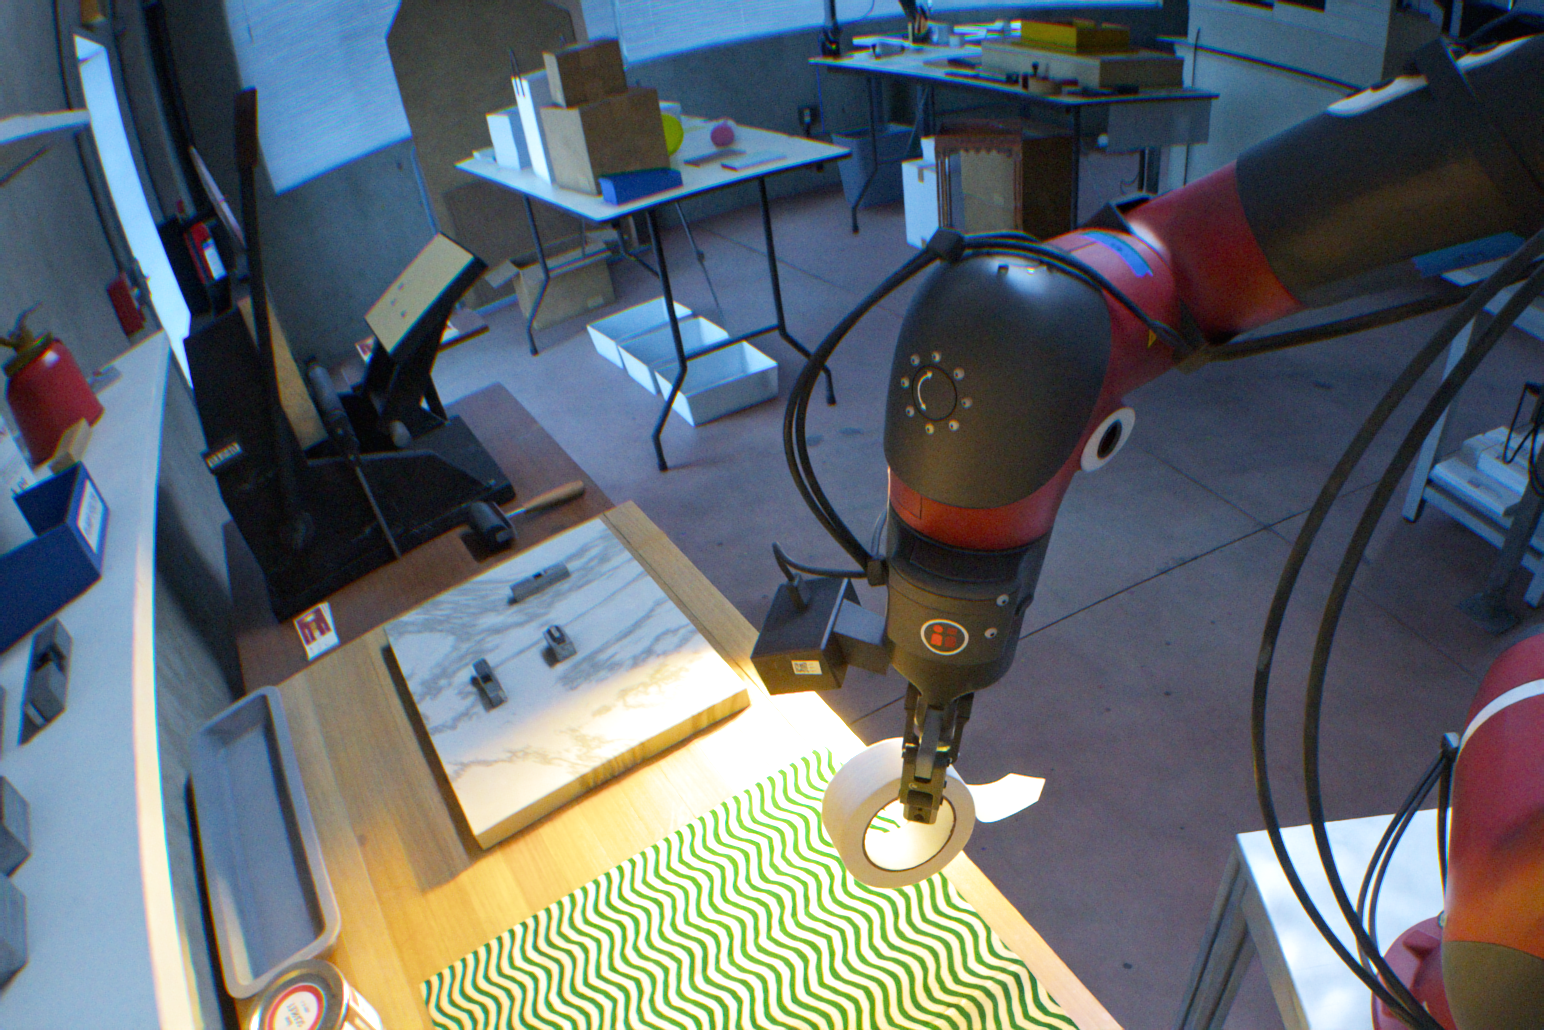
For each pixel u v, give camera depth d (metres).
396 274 3.581
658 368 3.000
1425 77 0.257
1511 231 0.285
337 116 2.789
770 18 3.524
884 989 0.780
